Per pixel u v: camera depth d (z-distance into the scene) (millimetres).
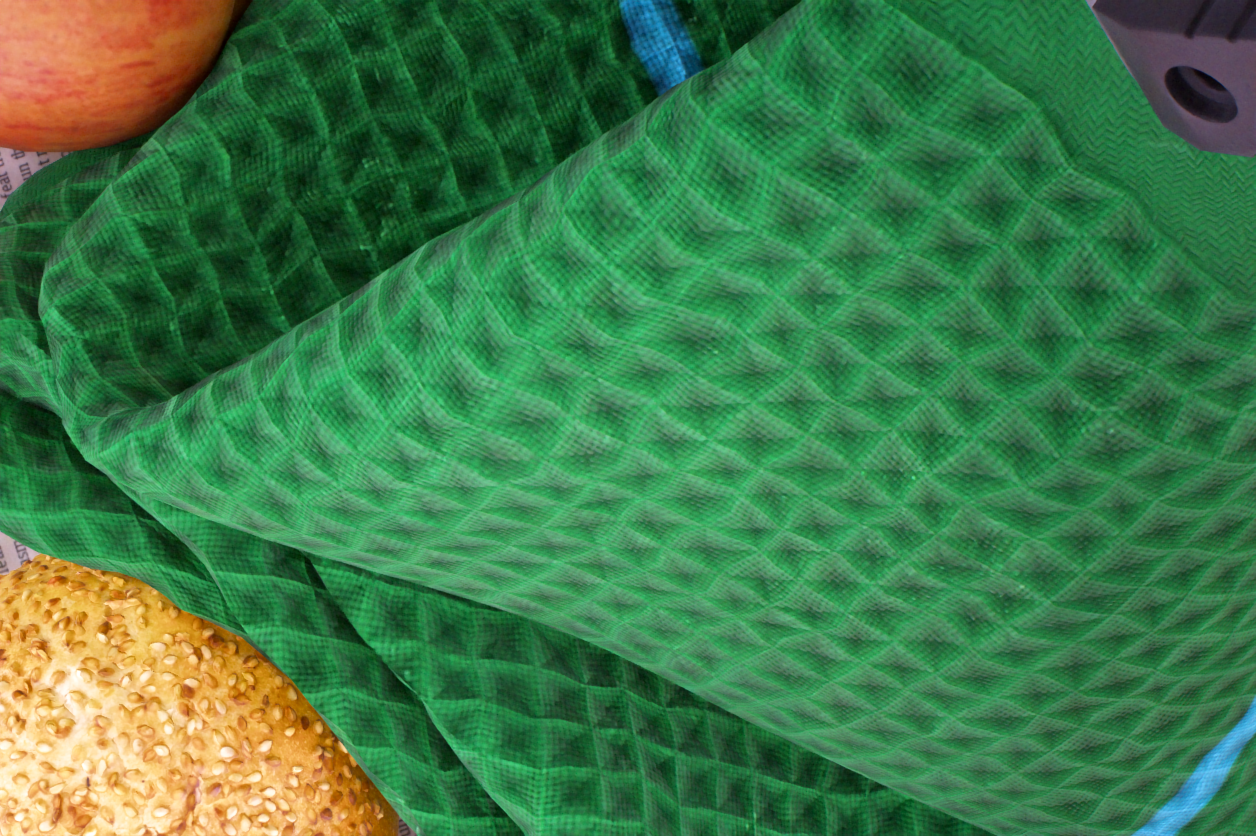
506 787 358
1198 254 242
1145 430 265
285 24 365
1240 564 291
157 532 364
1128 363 256
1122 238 243
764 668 327
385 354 298
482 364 288
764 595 312
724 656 329
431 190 366
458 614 363
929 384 268
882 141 243
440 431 298
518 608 339
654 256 266
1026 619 298
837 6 237
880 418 276
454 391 293
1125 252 244
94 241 359
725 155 253
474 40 365
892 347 265
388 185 365
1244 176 230
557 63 366
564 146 366
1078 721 318
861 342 266
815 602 309
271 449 315
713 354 275
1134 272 246
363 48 363
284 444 313
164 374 354
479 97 366
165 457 328
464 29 365
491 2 365
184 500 332
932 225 249
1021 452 272
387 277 303
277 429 313
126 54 358
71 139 372
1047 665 306
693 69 367
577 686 366
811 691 328
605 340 278
